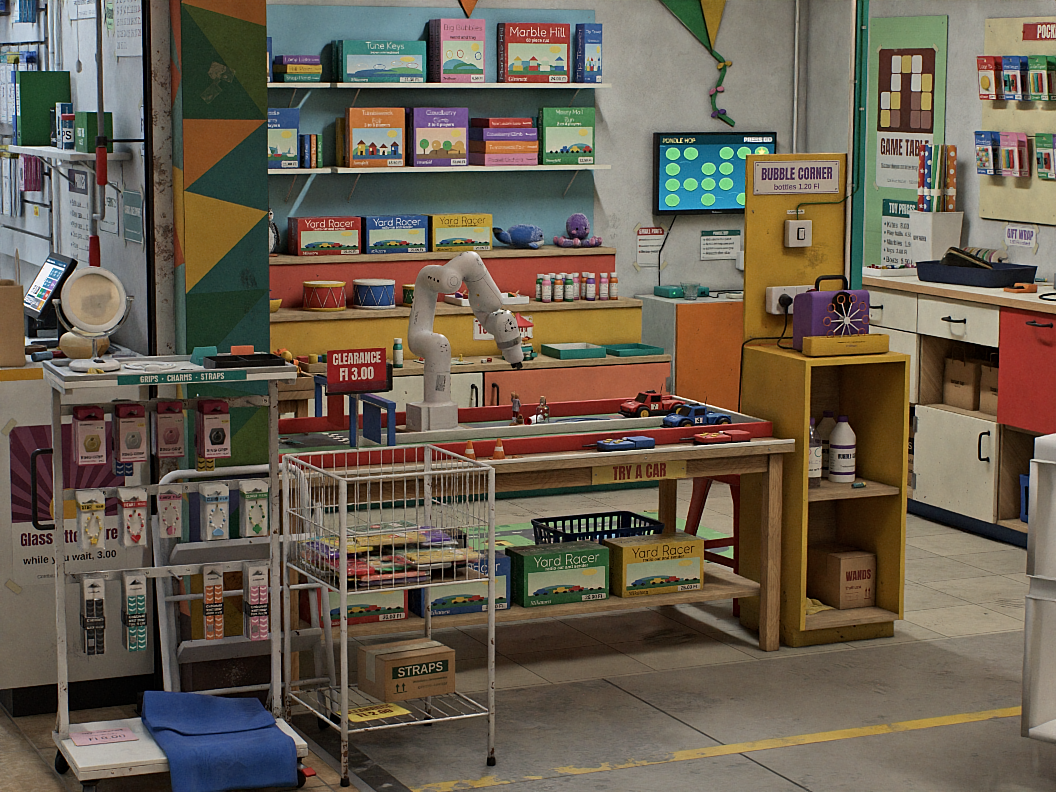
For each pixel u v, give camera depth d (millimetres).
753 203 6912
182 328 5827
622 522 7209
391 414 6252
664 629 6997
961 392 8612
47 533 5983
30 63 7056
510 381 9033
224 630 5943
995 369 8415
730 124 10155
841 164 7021
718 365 9824
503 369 9014
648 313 9942
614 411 7216
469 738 5839
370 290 9084
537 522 7017
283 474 5687
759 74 10183
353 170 9223
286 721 5774
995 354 8820
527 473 6346
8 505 5933
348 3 9357
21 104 6706
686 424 6751
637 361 9254
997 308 8193
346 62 9196
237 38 5757
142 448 5340
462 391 8953
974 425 8359
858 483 6824
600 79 9675
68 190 6902
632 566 6626
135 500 5358
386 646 5775
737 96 10152
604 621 7097
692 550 6707
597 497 9184
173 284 5875
